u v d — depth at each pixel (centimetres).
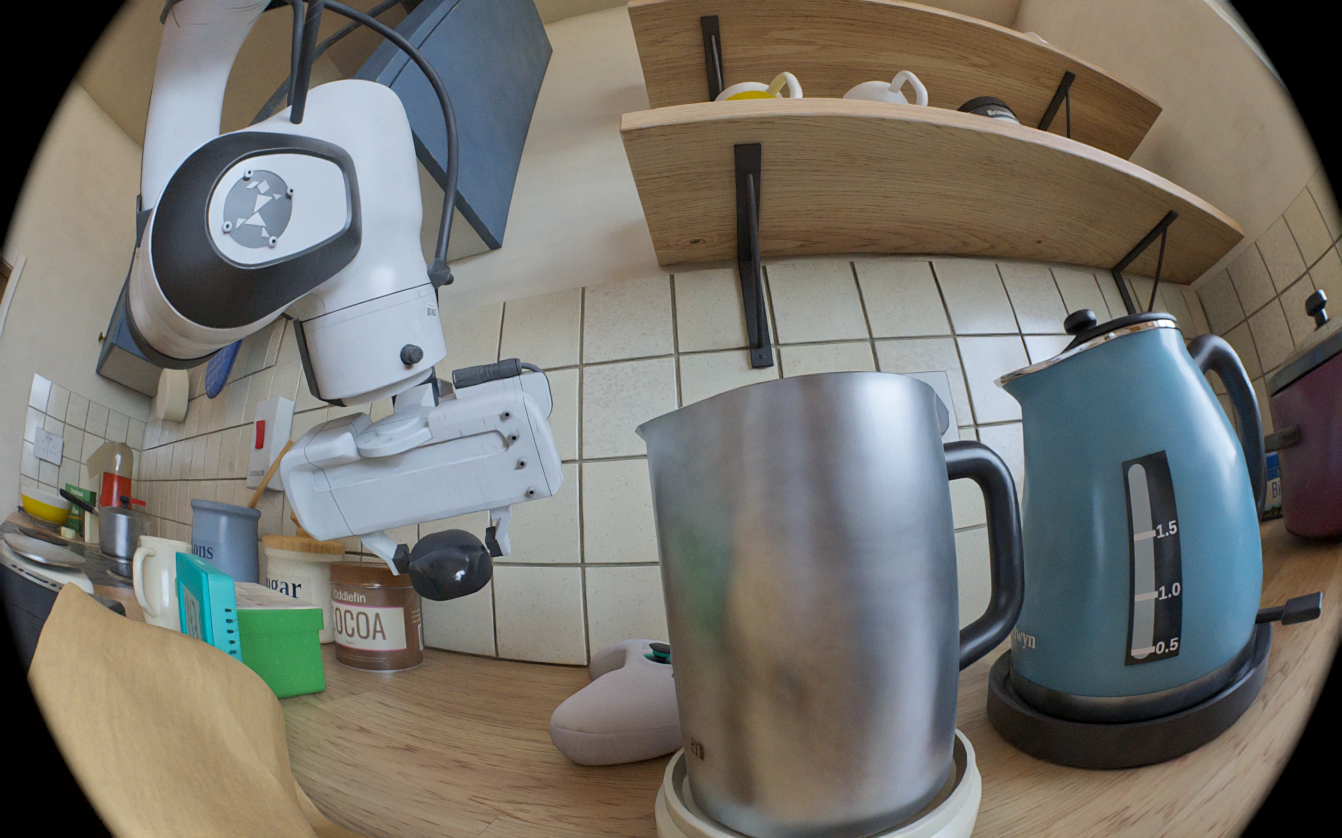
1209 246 25.4
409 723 20.4
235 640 9.9
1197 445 8.6
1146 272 38.0
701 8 37.1
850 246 44.0
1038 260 43.2
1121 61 30.4
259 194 9.5
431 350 21.8
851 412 10.7
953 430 36.1
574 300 48.3
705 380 43.8
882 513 10.0
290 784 5.8
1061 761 9.2
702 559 11.8
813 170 33.2
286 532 46.7
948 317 42.5
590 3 71.0
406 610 33.5
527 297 49.4
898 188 34.4
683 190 35.9
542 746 20.4
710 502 11.9
